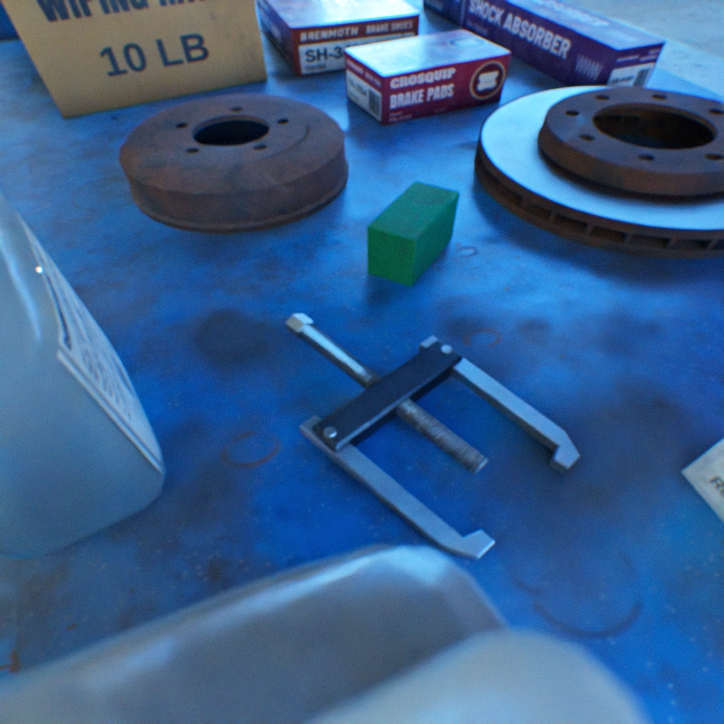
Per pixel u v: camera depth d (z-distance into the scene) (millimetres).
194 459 345
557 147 526
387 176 587
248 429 360
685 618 273
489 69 672
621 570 290
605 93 593
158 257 494
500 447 346
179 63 720
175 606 282
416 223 424
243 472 337
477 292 451
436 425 337
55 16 623
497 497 322
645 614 275
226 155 507
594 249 489
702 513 312
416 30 791
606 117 655
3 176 607
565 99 597
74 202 565
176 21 680
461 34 716
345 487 329
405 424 360
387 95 642
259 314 438
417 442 350
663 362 393
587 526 308
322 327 426
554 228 501
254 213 506
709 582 285
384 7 795
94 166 618
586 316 428
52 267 293
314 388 383
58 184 592
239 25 716
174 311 443
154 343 418
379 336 418
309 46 765
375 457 343
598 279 460
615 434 350
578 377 385
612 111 624
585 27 711
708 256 473
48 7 614
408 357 402
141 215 544
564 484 326
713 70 1270
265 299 451
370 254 448
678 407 365
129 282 470
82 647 270
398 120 677
